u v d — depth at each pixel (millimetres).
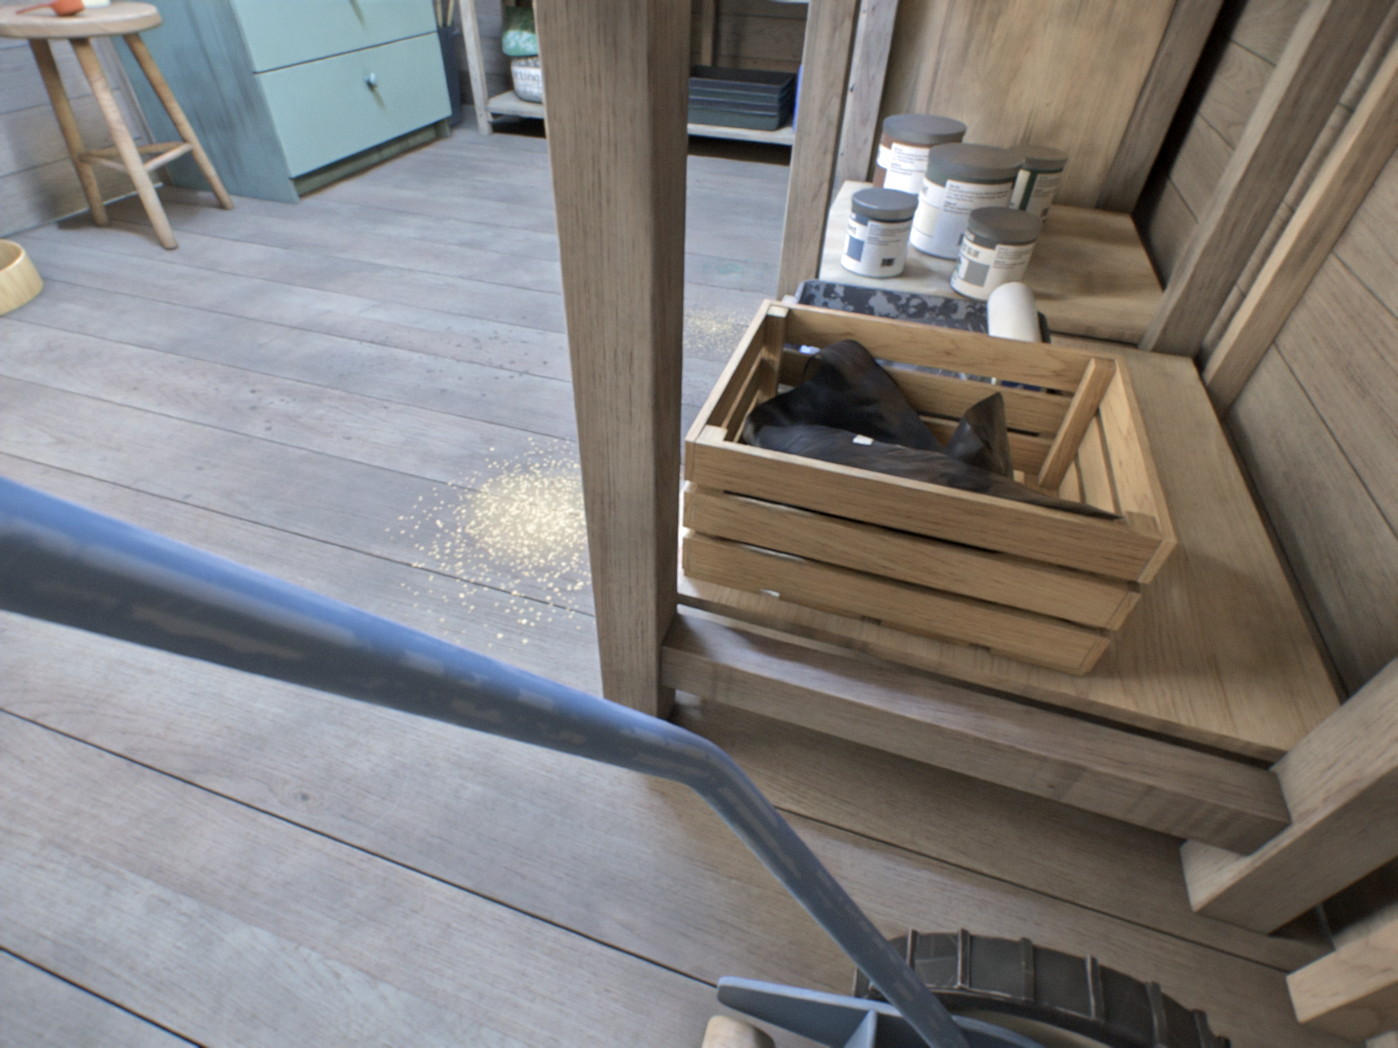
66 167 1793
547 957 583
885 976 353
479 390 1237
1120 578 528
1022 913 616
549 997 562
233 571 132
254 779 694
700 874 635
